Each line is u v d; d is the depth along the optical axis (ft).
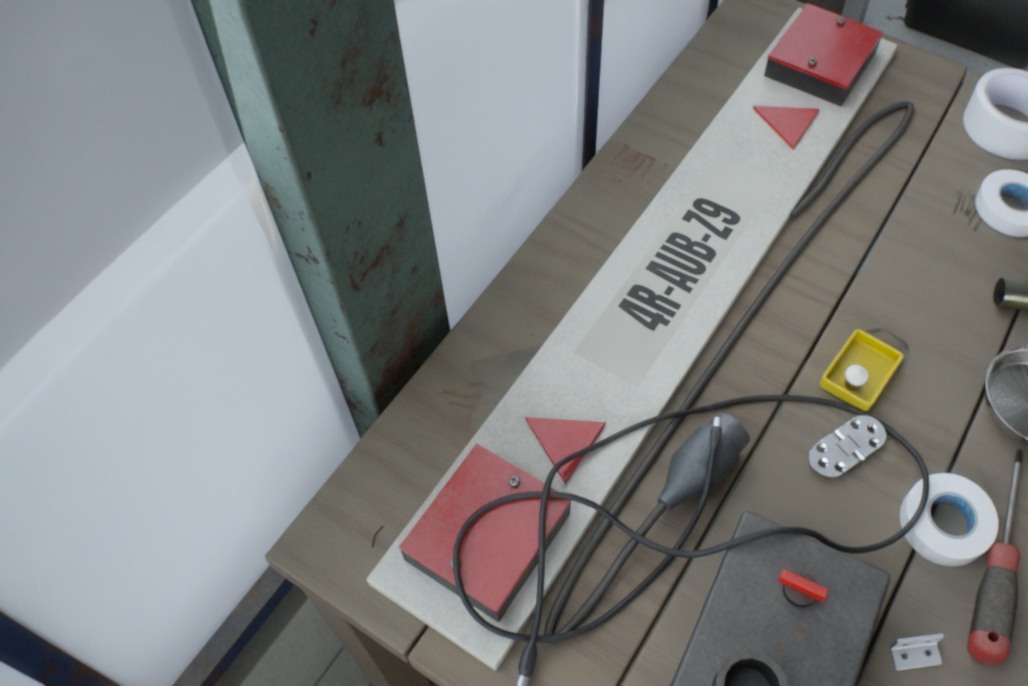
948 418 2.749
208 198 2.042
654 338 2.873
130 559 2.417
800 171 3.234
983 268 3.045
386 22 2.060
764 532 2.329
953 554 2.459
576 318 2.923
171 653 2.832
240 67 1.832
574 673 2.382
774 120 3.348
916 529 2.500
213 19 1.754
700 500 2.523
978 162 3.301
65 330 1.853
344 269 2.390
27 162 1.588
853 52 3.411
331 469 3.208
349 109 2.092
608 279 3.003
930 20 4.483
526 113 3.232
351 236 2.346
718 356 2.857
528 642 2.363
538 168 3.547
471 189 3.135
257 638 3.103
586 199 3.251
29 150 1.580
